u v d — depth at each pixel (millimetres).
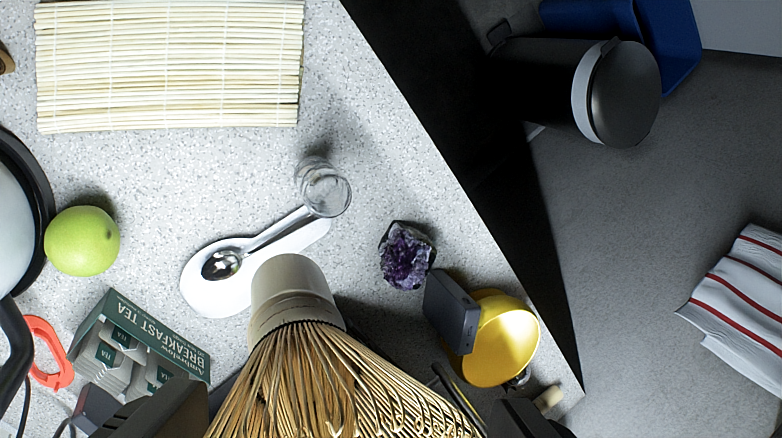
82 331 370
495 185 1448
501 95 1413
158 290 425
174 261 423
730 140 980
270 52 387
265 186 434
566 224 1136
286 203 447
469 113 1518
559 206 1201
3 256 279
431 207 510
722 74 1168
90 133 356
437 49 1403
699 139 1053
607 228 1042
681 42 1281
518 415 79
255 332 123
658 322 784
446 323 490
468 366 585
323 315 124
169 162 393
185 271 420
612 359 790
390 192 485
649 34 1383
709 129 1053
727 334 615
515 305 530
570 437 77
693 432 595
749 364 556
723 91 1116
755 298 622
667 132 1148
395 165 477
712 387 627
